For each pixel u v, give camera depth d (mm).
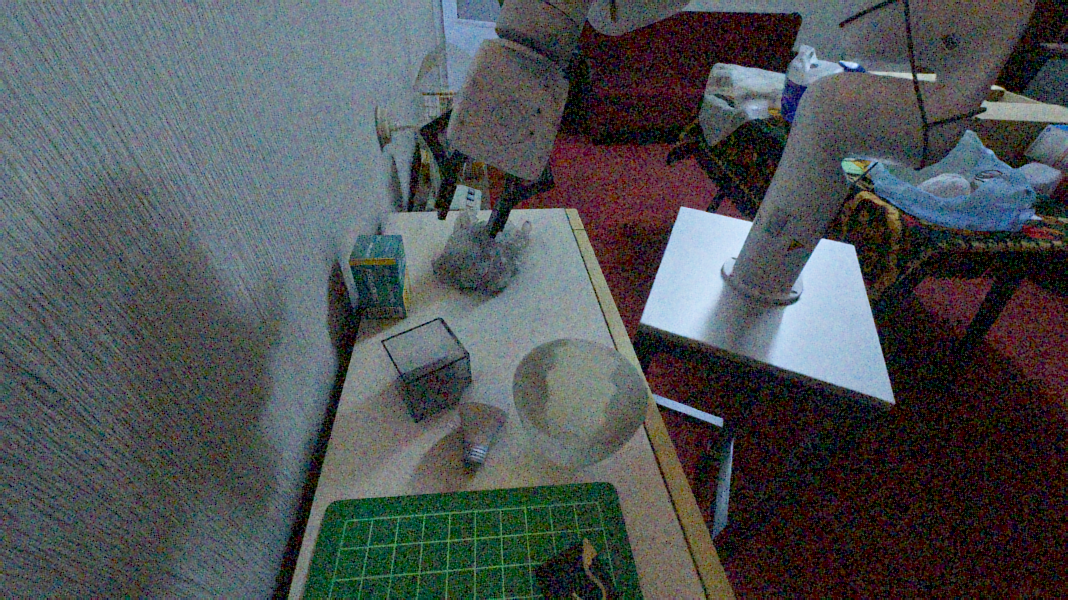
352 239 674
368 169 797
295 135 476
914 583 1088
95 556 212
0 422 174
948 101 460
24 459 182
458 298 672
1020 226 963
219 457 314
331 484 441
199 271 302
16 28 187
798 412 1476
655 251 2213
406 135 1275
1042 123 1189
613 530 413
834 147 517
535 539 405
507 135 392
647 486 450
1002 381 1614
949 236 949
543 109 390
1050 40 2153
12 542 176
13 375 179
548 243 801
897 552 1143
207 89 321
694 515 430
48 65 200
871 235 1065
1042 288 2076
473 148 389
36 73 195
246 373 355
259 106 398
